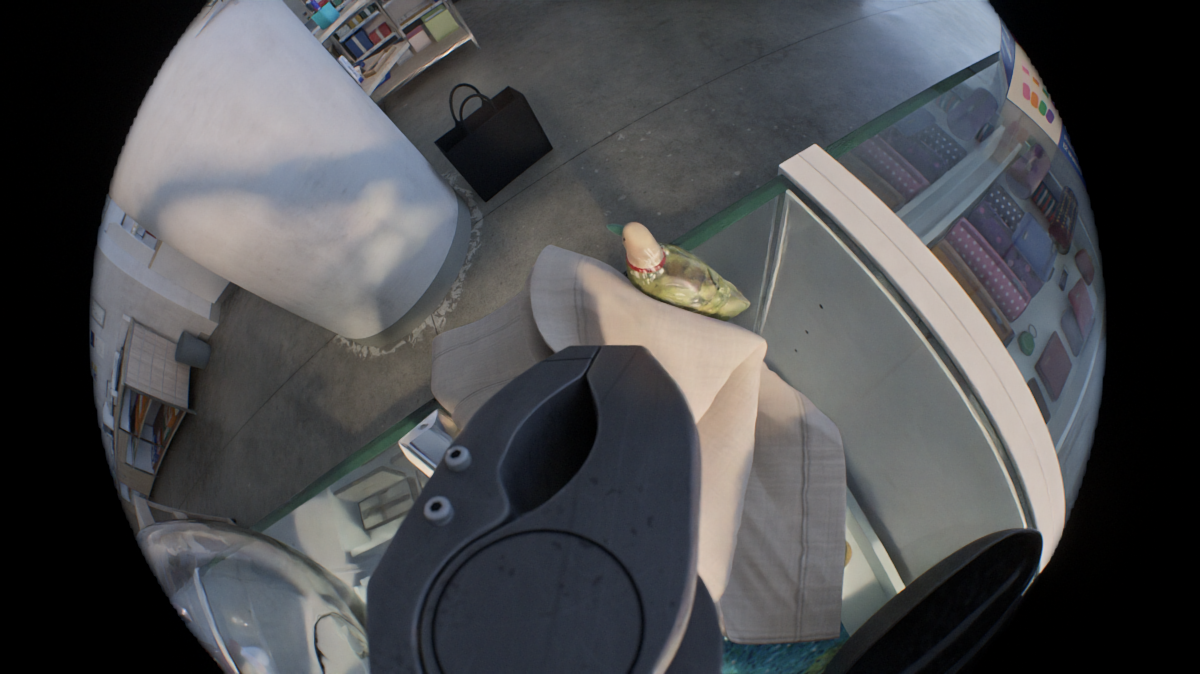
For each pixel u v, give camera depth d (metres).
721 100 1.524
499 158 1.574
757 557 0.163
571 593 0.057
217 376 2.158
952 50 1.255
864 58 1.395
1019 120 0.448
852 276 0.231
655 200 1.424
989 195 0.500
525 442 0.099
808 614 0.144
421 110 2.317
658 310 0.169
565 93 1.856
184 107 0.475
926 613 0.120
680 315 0.169
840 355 0.311
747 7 1.769
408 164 1.279
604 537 0.066
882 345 0.236
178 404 1.991
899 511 0.323
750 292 1.190
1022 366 0.429
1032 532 0.090
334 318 1.315
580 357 0.132
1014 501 0.127
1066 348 0.383
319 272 1.099
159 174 0.515
